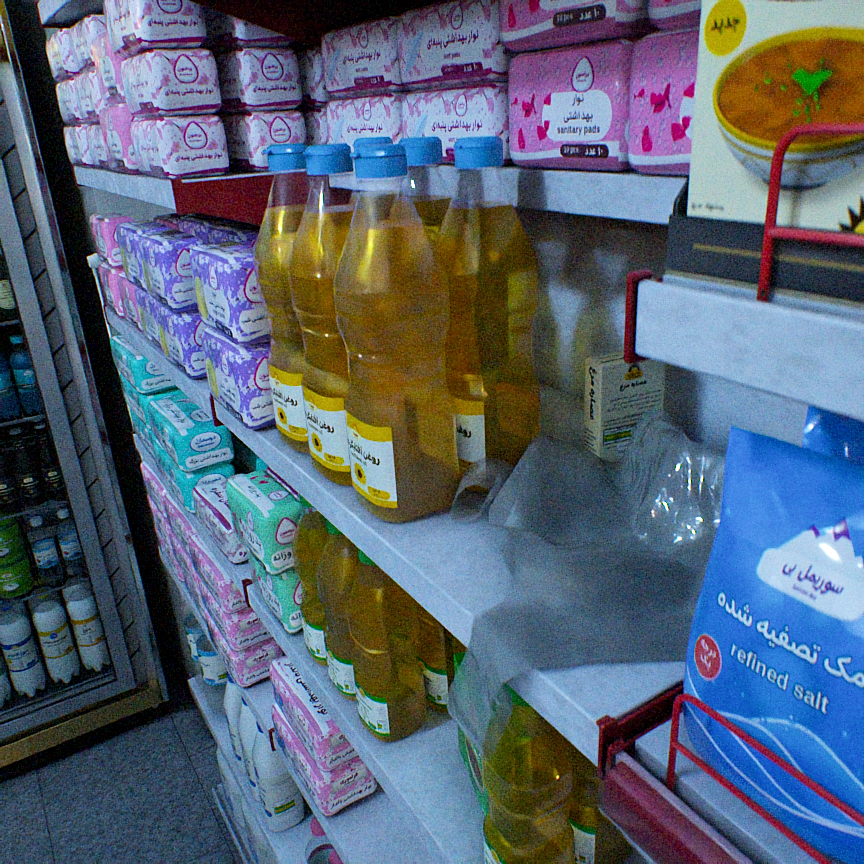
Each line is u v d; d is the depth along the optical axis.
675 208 0.336
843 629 0.347
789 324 0.281
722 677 0.403
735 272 0.315
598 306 0.887
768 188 0.299
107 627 2.336
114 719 2.448
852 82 0.263
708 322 0.312
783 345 0.286
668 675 0.485
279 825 1.556
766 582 0.378
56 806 2.282
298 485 0.816
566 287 0.925
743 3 0.289
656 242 0.791
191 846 2.131
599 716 0.456
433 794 0.781
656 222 0.578
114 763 2.424
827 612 0.353
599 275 0.873
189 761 2.415
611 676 0.487
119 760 2.434
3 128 1.866
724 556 0.401
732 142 0.308
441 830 0.741
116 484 2.222
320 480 0.773
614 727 0.451
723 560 0.401
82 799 2.301
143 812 2.245
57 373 2.096
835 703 0.352
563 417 0.892
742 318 0.298
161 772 2.380
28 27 2.062
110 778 2.369
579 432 0.849
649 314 0.338
